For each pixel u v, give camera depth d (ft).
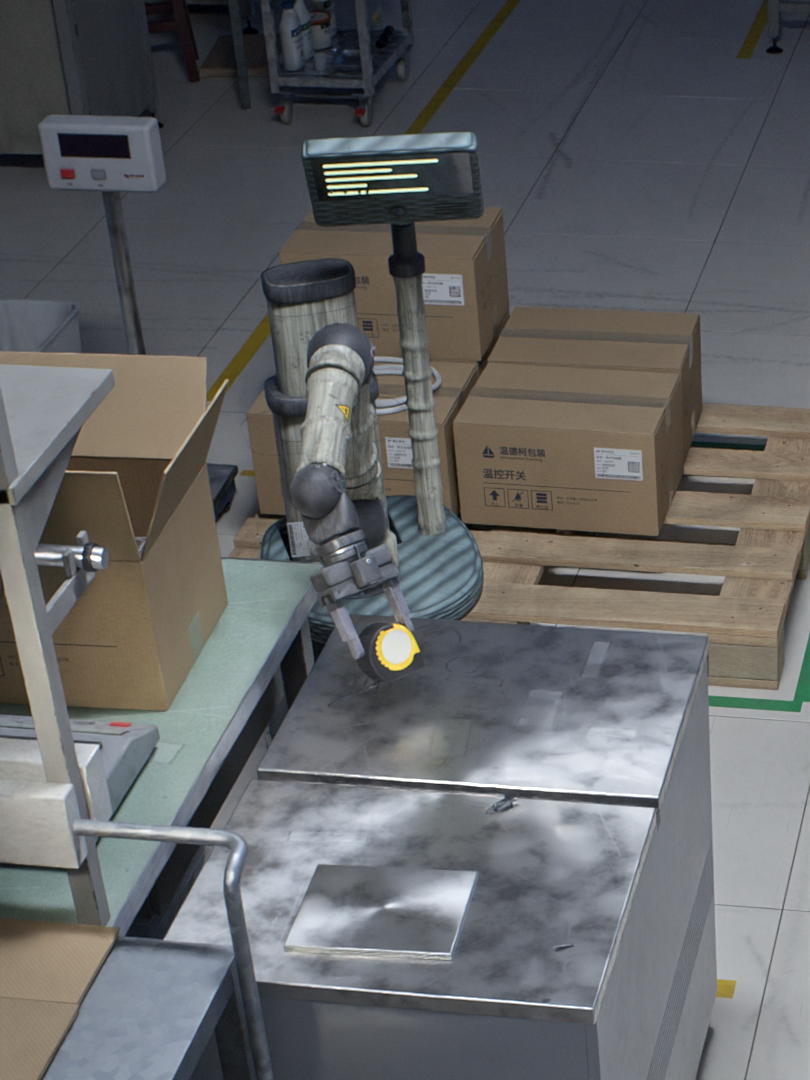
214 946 9.154
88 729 10.273
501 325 17.699
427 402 12.903
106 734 10.205
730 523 16.822
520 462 16.437
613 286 21.283
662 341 17.374
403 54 25.657
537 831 10.391
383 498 13.207
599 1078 9.676
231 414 19.237
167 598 10.663
